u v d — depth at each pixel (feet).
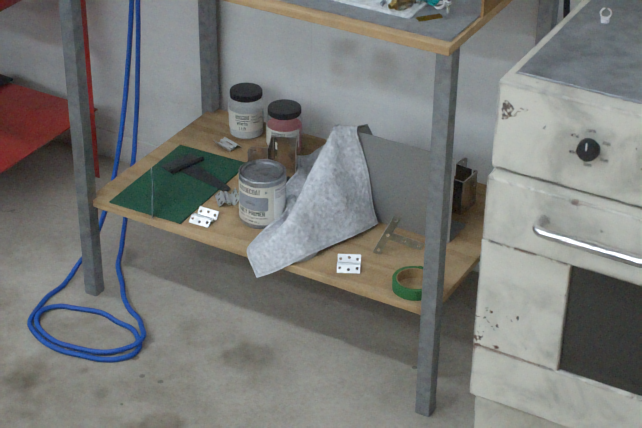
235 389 10.567
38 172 13.196
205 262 11.978
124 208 11.016
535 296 8.704
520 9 10.607
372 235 10.737
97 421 10.242
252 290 11.643
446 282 10.226
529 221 8.471
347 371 10.764
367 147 10.623
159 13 12.363
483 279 8.842
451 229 10.810
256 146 11.865
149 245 12.186
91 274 11.433
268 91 12.162
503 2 9.316
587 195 8.294
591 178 8.220
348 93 11.750
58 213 12.600
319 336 11.129
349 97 11.764
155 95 12.830
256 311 11.398
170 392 10.528
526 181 8.420
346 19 9.022
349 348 11.004
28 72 13.502
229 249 10.618
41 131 12.470
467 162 11.479
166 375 10.696
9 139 12.343
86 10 12.770
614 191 8.184
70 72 10.506
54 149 13.563
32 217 12.539
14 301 11.471
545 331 8.790
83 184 10.993
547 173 8.352
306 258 10.431
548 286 8.621
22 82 13.605
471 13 9.100
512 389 9.136
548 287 8.624
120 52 12.800
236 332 11.159
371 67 11.516
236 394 10.518
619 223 8.168
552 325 8.742
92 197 11.097
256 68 12.111
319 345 11.032
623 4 9.120
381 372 10.759
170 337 11.094
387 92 11.551
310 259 10.453
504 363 9.070
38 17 13.104
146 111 12.976
